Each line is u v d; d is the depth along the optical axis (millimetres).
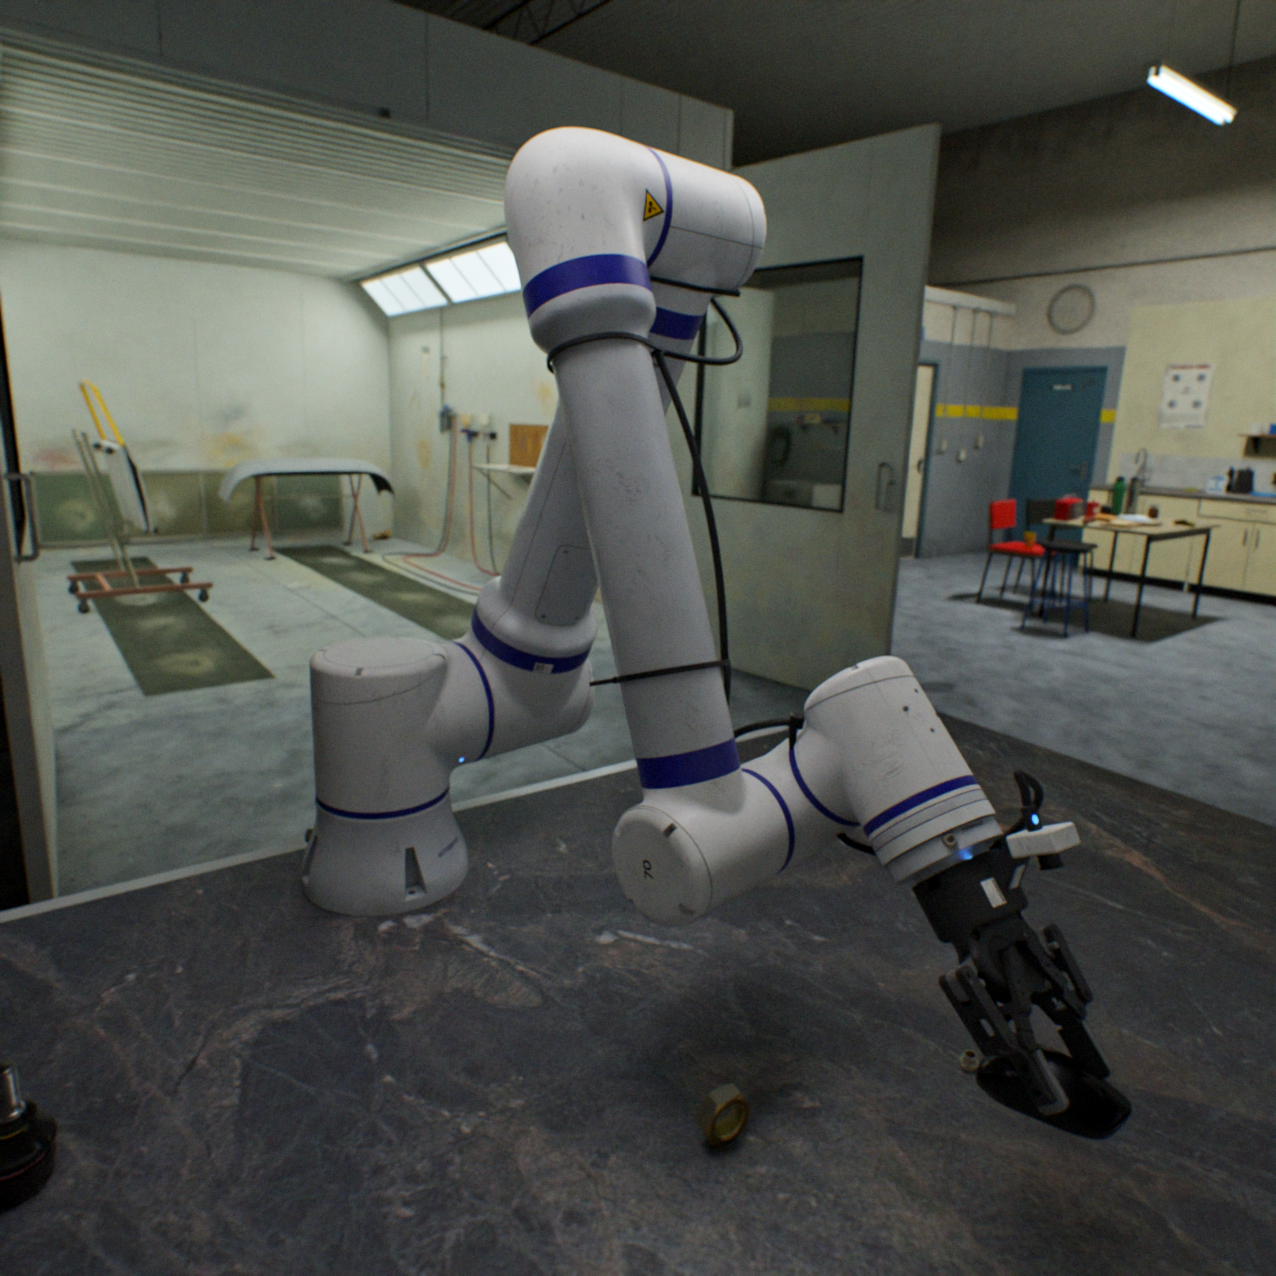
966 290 9649
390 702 946
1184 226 7856
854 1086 743
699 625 706
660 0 6765
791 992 865
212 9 3365
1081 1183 654
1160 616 6636
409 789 979
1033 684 4748
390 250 7027
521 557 1003
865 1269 582
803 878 1084
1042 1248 601
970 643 5614
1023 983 618
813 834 750
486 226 6020
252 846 2742
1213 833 1237
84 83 3513
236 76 3456
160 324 7840
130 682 4313
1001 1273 583
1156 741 3921
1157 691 4688
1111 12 6587
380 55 3762
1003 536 9608
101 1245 585
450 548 8395
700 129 4840
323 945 918
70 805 2980
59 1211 608
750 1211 622
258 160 4547
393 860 979
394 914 979
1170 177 7906
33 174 4971
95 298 7510
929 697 4466
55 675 4386
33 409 7401
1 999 820
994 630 5998
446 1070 748
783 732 1593
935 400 8738
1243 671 5145
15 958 880
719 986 871
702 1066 762
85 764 3321
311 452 8863
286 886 1029
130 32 3227
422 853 998
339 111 3735
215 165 4669
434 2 7002
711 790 688
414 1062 756
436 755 1002
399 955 905
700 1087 737
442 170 4645
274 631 5380
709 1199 631
